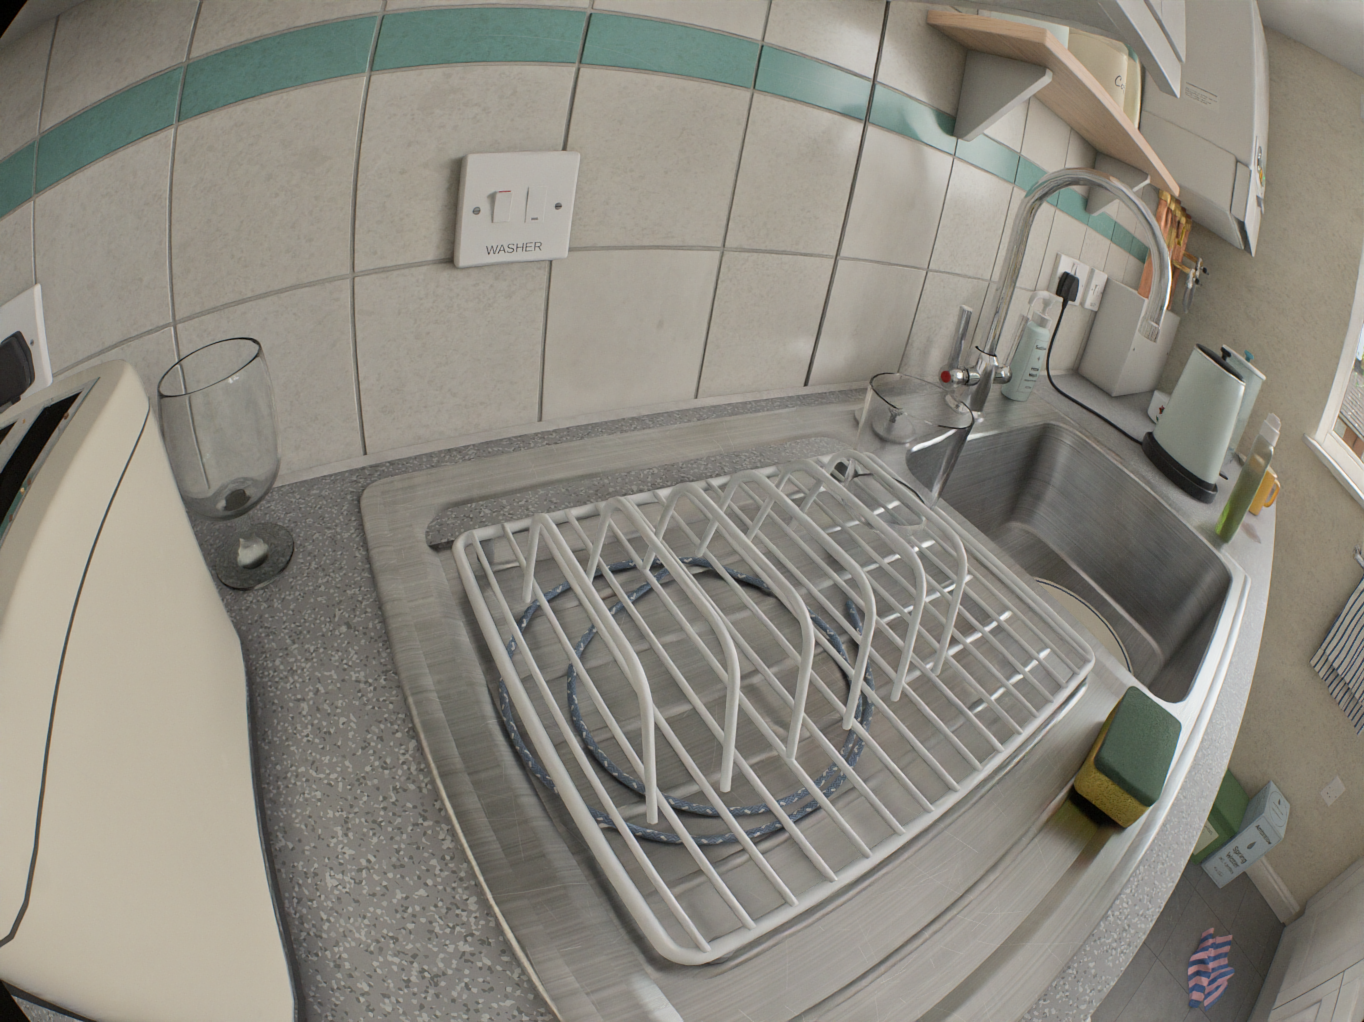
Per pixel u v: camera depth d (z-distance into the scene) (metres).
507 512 0.409
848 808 0.270
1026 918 0.210
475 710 0.277
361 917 0.172
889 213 0.555
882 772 0.287
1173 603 0.620
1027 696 0.343
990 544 0.467
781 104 0.421
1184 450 0.675
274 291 0.309
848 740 0.301
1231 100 0.442
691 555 0.411
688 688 0.288
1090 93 0.387
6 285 0.112
